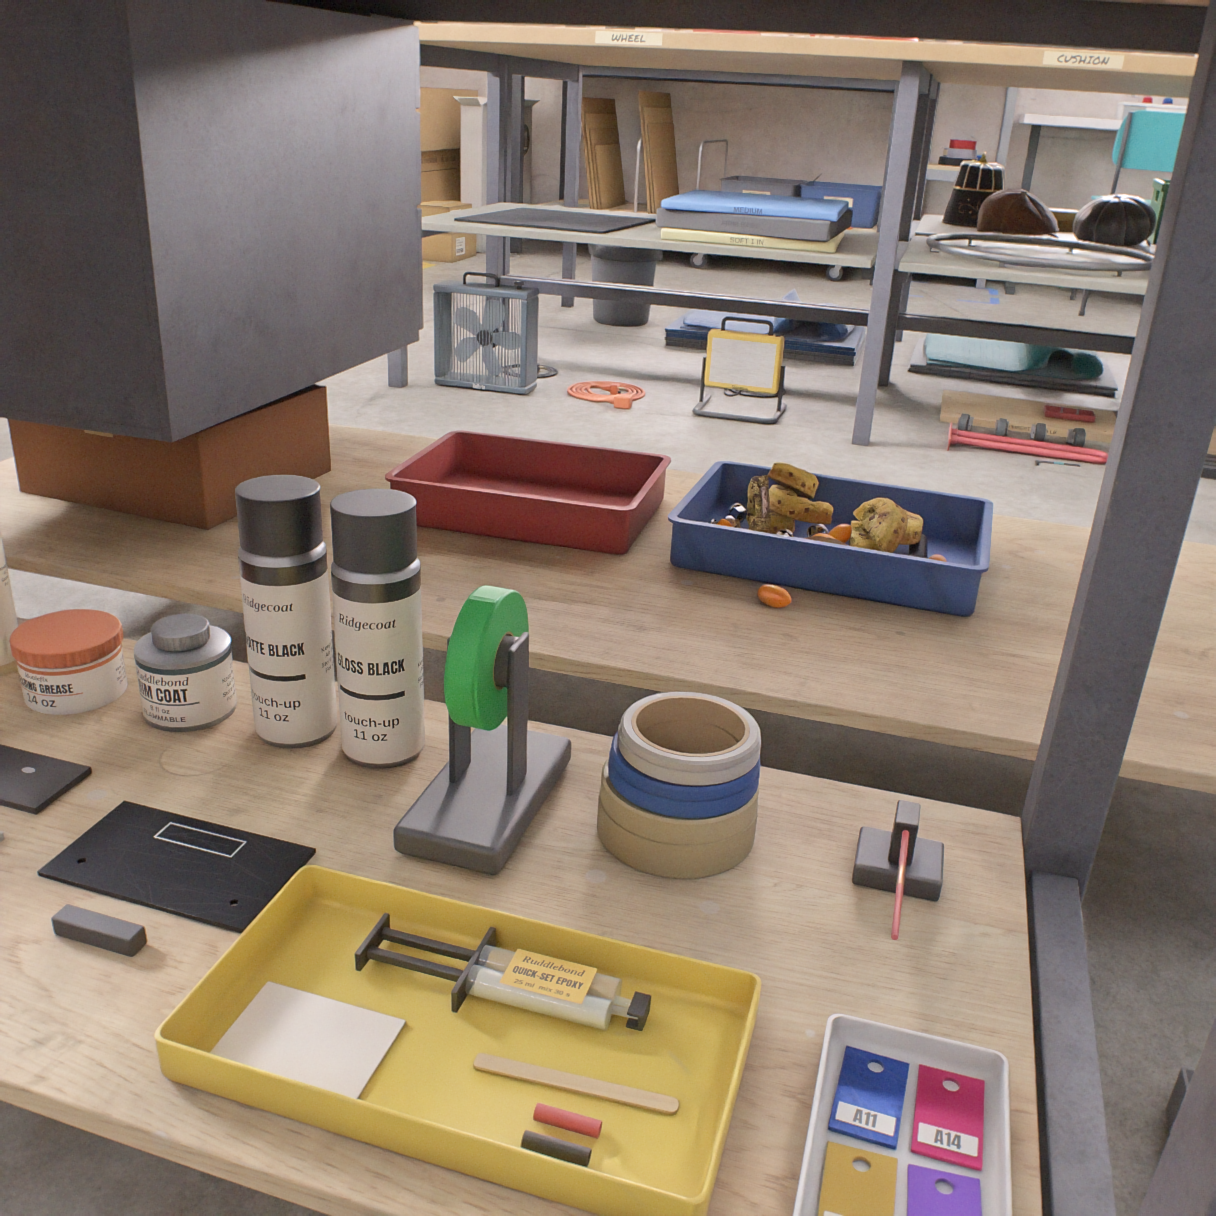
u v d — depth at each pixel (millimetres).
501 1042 623
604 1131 572
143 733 903
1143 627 732
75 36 1010
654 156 5144
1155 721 1000
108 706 939
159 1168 792
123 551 1246
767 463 2441
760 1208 538
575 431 2600
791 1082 610
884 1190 542
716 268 5282
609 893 750
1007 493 2331
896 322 3106
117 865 744
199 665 892
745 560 1242
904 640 1131
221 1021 626
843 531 1327
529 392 2918
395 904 705
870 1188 542
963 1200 538
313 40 1273
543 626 1121
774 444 2580
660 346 3541
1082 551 1390
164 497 1321
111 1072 592
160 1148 562
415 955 683
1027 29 1293
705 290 4644
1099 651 747
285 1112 568
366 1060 603
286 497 815
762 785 878
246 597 847
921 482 2371
